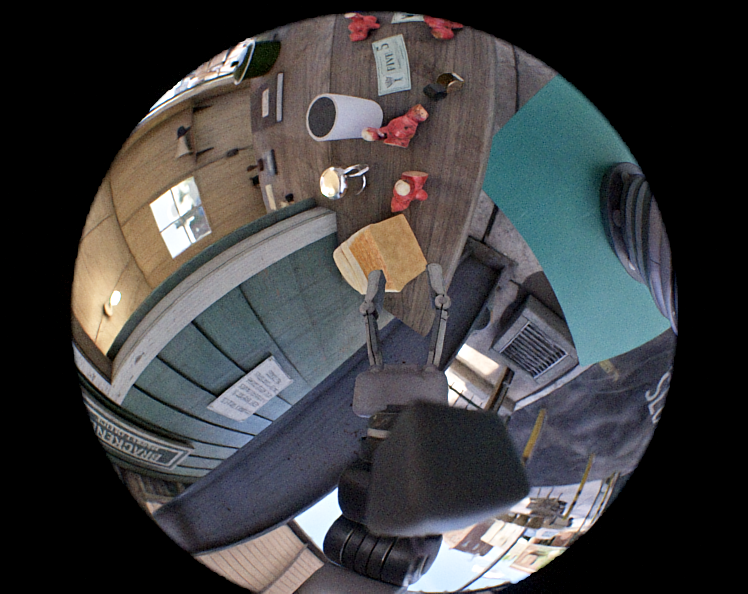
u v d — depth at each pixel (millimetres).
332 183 298
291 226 402
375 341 129
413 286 427
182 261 1259
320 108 161
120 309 438
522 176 199
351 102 156
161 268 1053
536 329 943
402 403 93
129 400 138
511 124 140
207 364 381
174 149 461
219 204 1298
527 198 219
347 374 640
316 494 373
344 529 56
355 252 335
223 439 554
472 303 872
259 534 192
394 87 144
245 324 439
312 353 777
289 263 452
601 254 146
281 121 329
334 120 170
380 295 154
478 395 1728
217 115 555
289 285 495
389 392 98
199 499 217
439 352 115
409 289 442
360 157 296
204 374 384
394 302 514
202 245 1388
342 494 68
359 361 672
